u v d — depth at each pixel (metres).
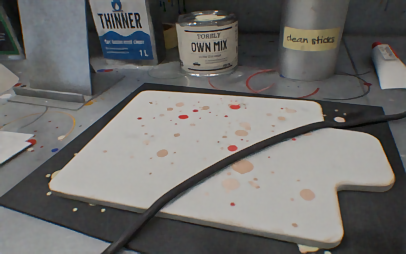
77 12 0.363
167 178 0.224
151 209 0.193
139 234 0.191
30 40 0.403
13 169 0.268
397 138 0.268
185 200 0.203
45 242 0.195
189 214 0.192
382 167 0.217
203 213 0.192
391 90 0.352
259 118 0.292
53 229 0.204
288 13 0.362
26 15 0.393
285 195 0.200
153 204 0.195
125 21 0.452
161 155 0.249
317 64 0.375
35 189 0.236
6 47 0.562
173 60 0.505
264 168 0.226
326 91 0.362
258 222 0.182
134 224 0.188
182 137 0.271
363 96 0.344
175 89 0.388
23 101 0.392
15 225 0.210
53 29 0.383
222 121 0.291
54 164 0.263
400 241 0.174
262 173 0.221
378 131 0.273
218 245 0.180
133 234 0.186
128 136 0.279
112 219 0.204
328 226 0.176
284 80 0.399
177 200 0.203
